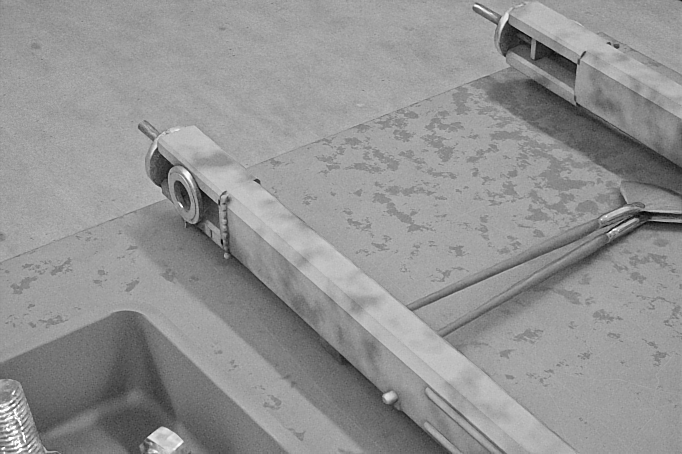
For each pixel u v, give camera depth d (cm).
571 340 67.6
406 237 74.4
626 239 73.8
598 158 80.0
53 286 71.8
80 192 179.3
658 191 76.1
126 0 221.1
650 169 79.0
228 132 189.8
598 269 71.9
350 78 200.4
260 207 68.7
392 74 201.1
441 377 59.3
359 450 62.0
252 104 195.4
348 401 64.5
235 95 197.4
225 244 70.8
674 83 77.3
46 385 61.4
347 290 63.7
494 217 75.7
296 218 68.0
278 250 66.7
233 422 57.9
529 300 70.0
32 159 185.6
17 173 183.0
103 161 184.8
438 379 59.3
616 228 73.4
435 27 211.9
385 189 78.0
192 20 215.3
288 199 77.4
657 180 78.1
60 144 188.3
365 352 63.1
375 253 73.4
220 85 199.7
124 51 208.1
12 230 173.1
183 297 70.8
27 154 186.6
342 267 65.0
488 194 77.4
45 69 204.4
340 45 208.1
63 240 74.9
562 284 71.0
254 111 193.9
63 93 198.9
